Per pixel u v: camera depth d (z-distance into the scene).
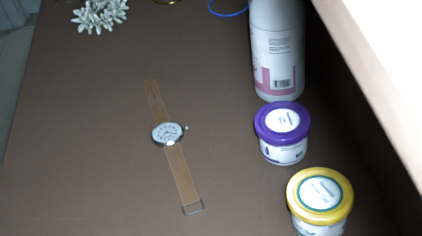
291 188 0.447
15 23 2.299
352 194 0.434
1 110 1.878
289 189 0.447
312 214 0.424
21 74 2.035
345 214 0.424
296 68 0.564
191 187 0.519
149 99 0.632
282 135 0.499
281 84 0.572
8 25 2.300
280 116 0.519
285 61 0.549
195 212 0.495
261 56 0.554
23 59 2.114
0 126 1.811
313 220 0.423
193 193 0.513
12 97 1.929
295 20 0.519
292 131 0.501
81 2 0.844
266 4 0.513
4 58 2.139
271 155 0.521
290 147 0.506
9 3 2.229
